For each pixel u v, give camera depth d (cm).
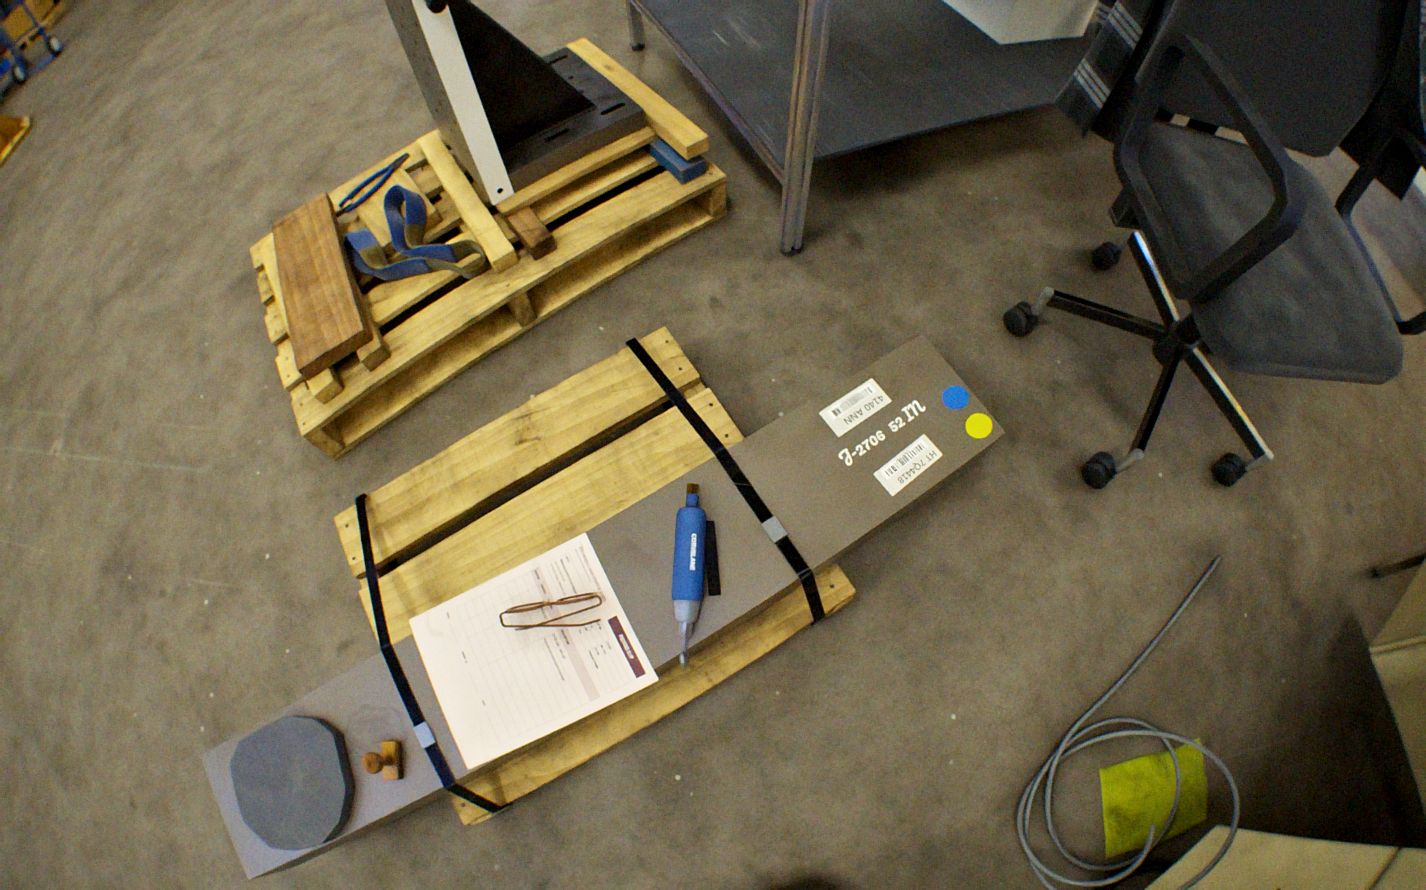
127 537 96.4
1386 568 93.5
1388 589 96.0
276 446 106.9
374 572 80.0
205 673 86.7
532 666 71.8
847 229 130.8
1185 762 84.5
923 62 124.6
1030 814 82.9
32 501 97.5
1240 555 100.8
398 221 108.5
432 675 70.5
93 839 66.9
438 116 107.5
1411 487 107.0
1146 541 102.4
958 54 127.3
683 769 86.6
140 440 106.3
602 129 111.8
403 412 110.7
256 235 131.9
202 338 118.2
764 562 78.2
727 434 97.9
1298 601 96.2
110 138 164.0
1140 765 85.0
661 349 104.2
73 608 87.9
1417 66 47.5
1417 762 61.5
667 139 115.0
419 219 109.6
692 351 117.0
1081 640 95.0
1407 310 134.0
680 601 73.1
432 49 76.0
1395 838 70.7
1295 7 53.6
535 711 69.5
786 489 82.4
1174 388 116.5
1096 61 85.0
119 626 88.0
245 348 116.9
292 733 63.3
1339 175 161.3
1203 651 93.2
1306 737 84.1
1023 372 116.8
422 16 70.6
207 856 71.5
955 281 125.7
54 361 115.8
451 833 80.0
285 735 63.1
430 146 120.2
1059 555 101.4
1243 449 110.7
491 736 67.8
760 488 82.4
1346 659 90.1
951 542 102.4
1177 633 94.8
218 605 92.5
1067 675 92.5
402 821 80.0
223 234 132.9
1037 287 126.0
